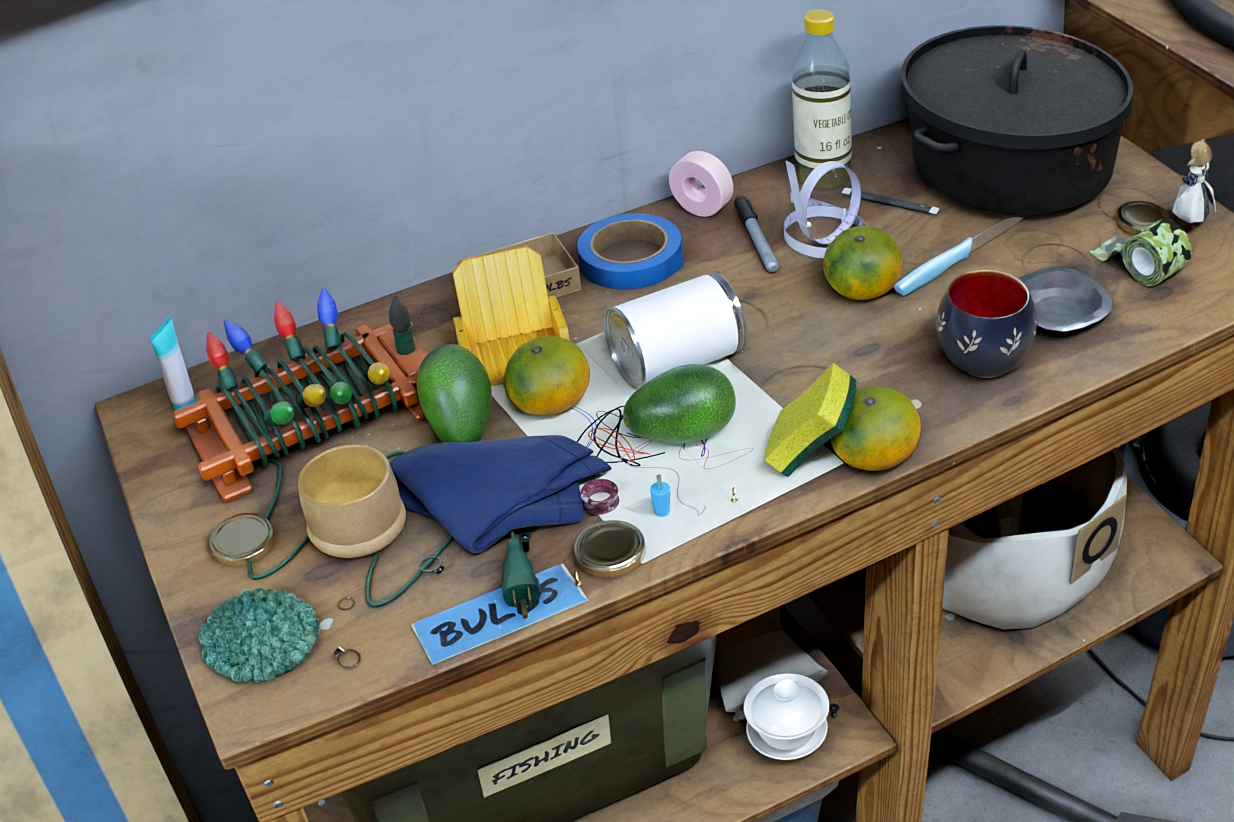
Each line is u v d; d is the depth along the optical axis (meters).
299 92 1.480
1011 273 1.588
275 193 1.529
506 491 1.351
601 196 1.715
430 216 1.629
